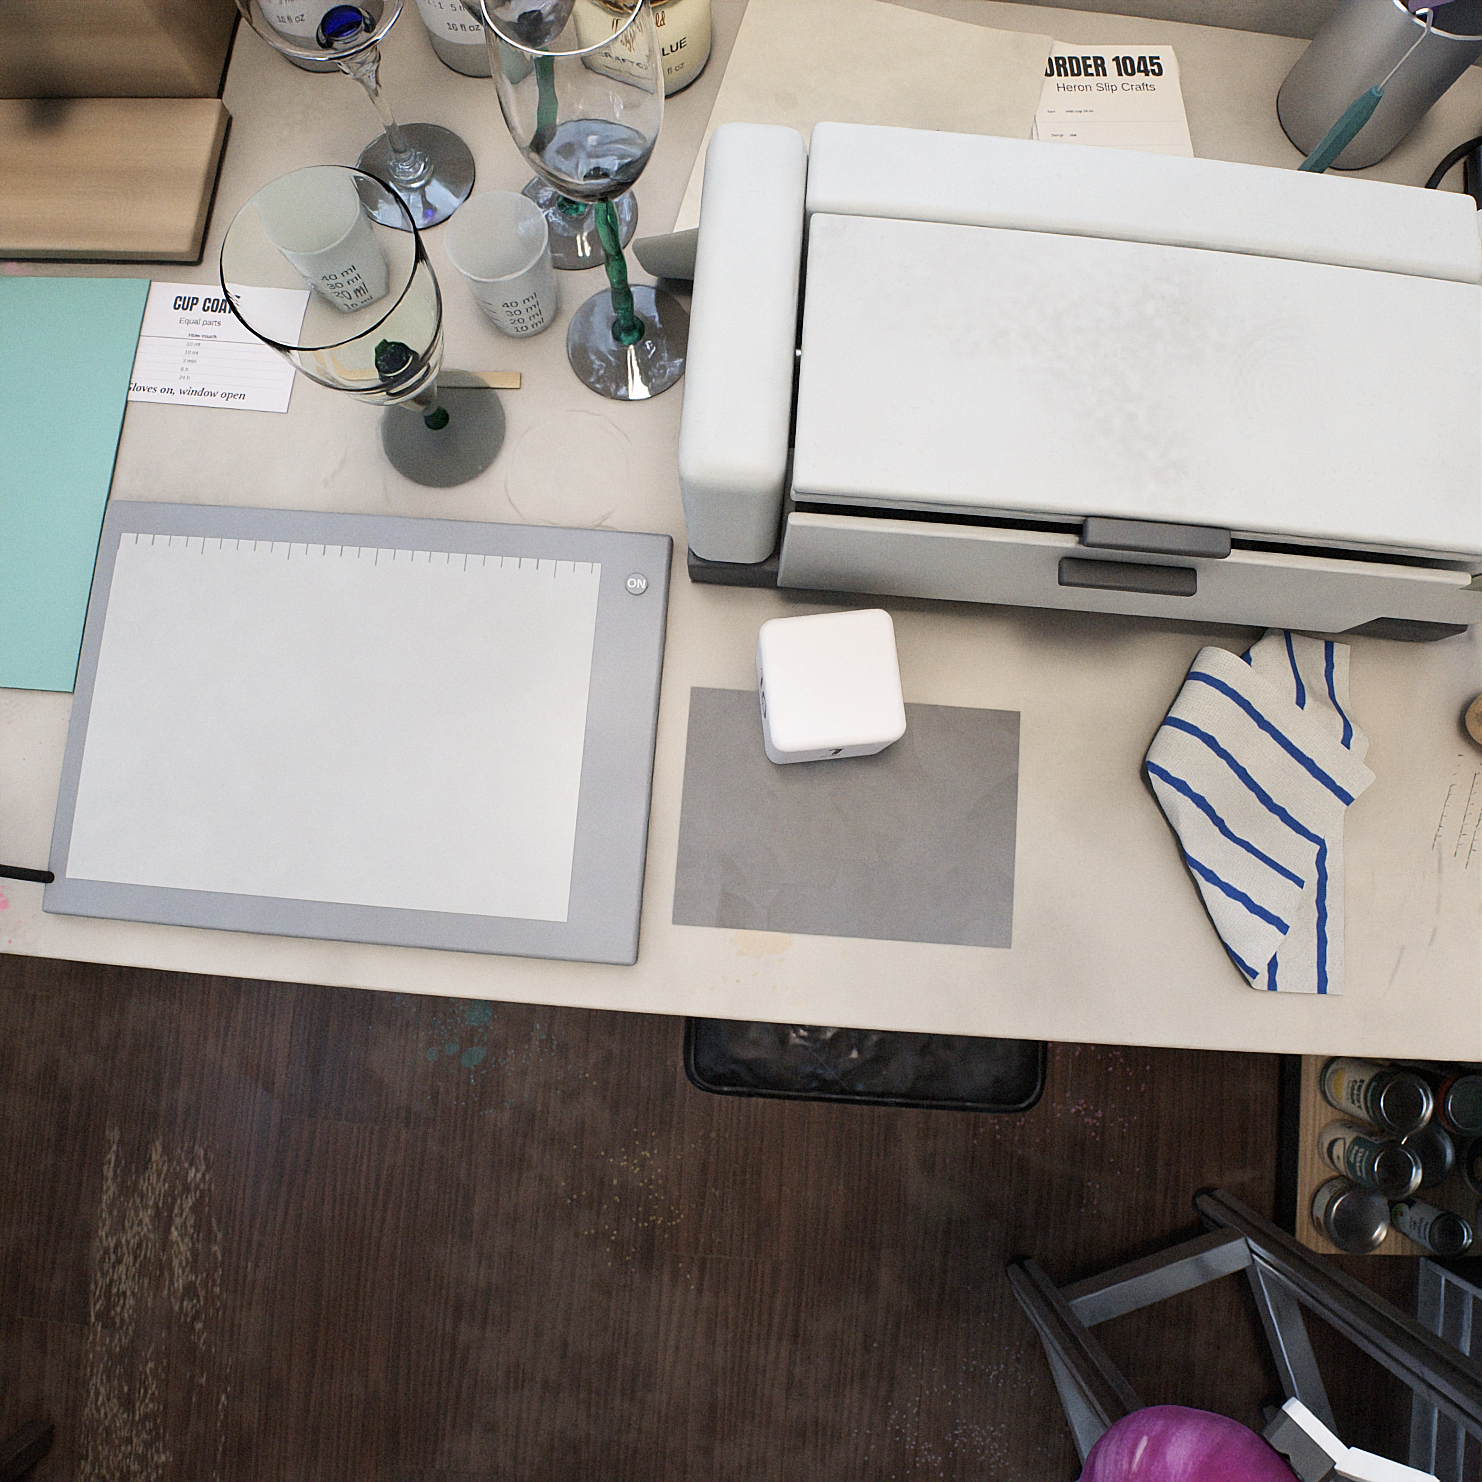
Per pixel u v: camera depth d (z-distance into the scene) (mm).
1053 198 349
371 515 462
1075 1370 879
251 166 496
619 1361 1117
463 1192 1140
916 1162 1150
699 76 504
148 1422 1100
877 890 448
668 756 457
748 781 455
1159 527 336
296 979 442
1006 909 448
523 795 444
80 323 481
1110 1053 1168
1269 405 339
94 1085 1152
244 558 458
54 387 476
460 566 458
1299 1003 444
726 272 344
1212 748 435
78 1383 1105
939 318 342
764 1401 1112
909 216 351
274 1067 1157
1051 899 449
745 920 446
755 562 431
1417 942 448
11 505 468
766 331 341
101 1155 1141
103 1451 1094
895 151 351
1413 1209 1034
